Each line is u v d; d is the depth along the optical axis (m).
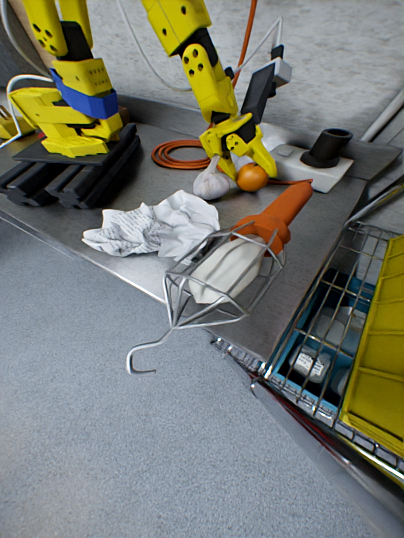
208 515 0.608
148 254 0.213
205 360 0.878
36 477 0.649
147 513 0.608
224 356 0.443
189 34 0.144
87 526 0.590
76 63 0.177
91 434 0.718
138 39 0.334
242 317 0.120
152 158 0.343
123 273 0.197
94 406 0.768
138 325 0.969
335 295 0.584
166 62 0.342
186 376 0.838
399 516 0.060
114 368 0.851
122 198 0.274
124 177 0.309
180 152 0.367
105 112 0.221
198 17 0.142
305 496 0.636
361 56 0.230
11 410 0.755
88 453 0.687
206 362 0.873
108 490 0.635
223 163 0.266
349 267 0.563
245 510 0.615
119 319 0.986
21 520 0.594
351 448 0.091
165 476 0.657
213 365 0.866
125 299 1.054
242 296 0.183
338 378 0.435
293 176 0.291
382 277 0.293
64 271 1.158
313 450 0.099
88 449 0.693
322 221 0.253
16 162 0.331
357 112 0.274
